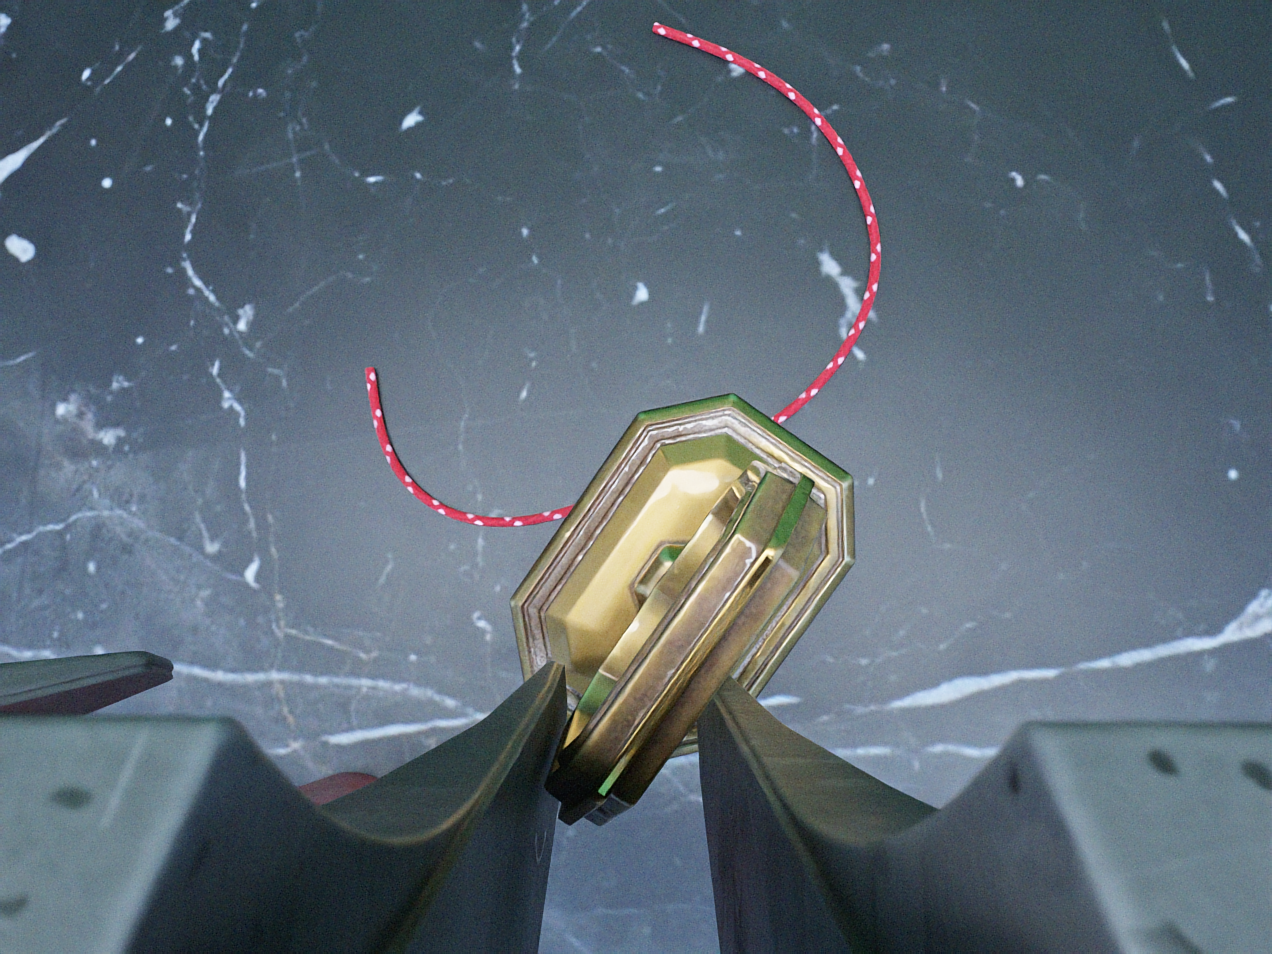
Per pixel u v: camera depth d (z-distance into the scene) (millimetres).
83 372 388
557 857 333
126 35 411
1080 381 333
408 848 59
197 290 387
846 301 349
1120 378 331
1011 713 320
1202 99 342
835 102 361
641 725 104
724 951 117
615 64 376
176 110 401
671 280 360
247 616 363
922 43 360
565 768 108
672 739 106
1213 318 330
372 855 52
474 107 382
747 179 361
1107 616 320
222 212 391
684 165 366
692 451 150
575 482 353
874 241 347
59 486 382
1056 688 319
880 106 358
